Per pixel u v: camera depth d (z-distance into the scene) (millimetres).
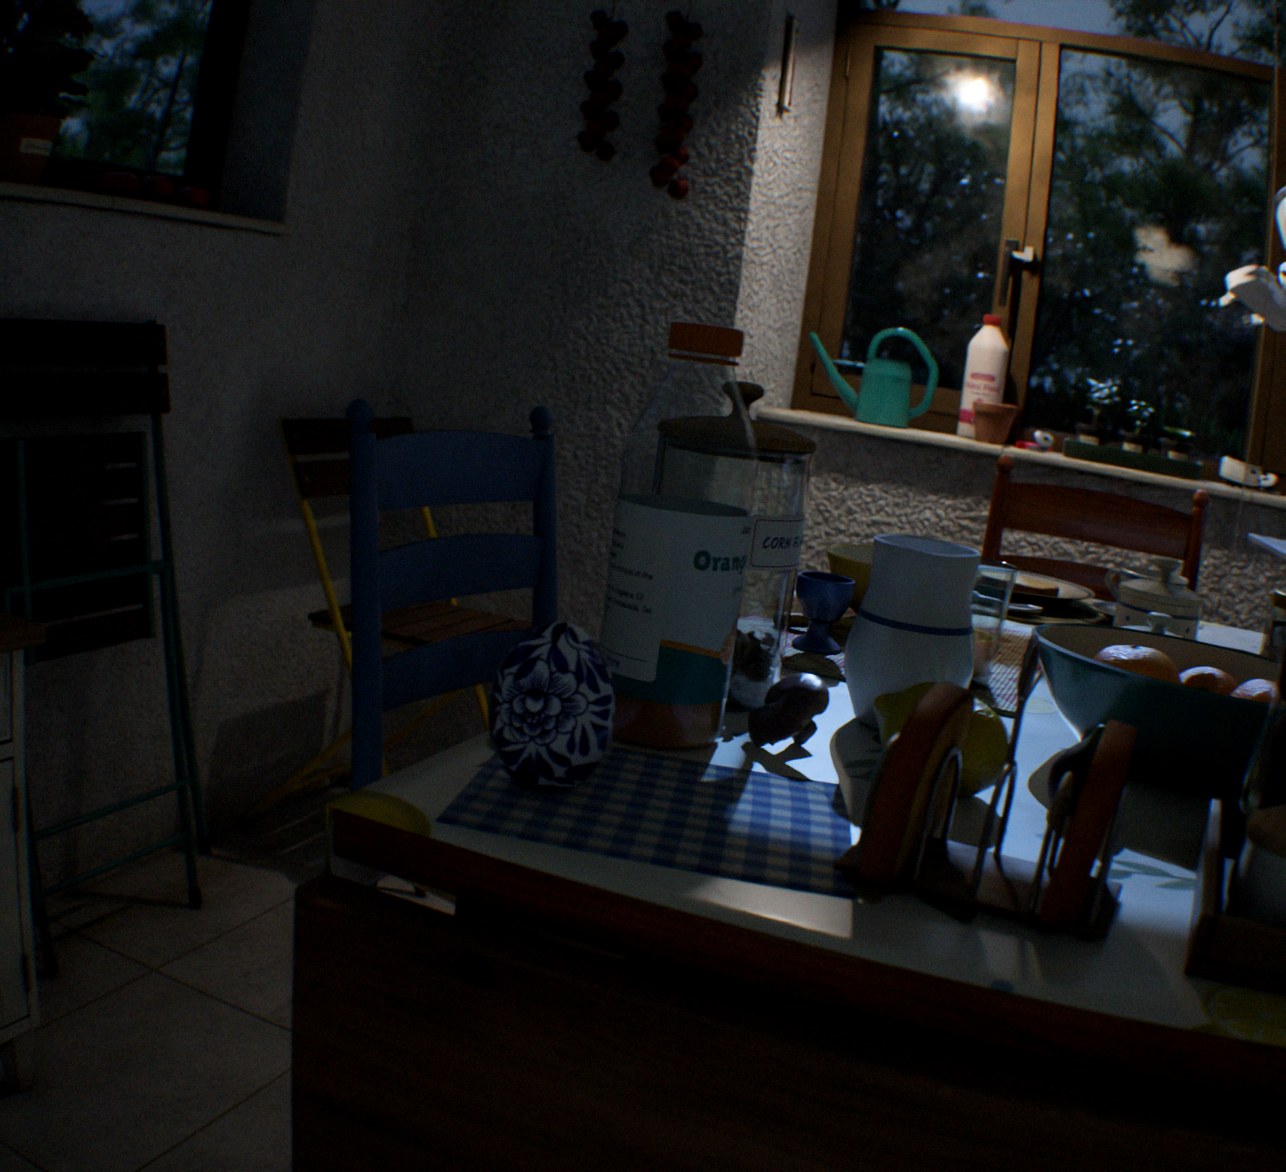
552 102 2486
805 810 684
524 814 629
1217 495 2283
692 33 2301
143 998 1753
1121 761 526
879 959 511
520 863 570
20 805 1382
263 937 2019
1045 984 497
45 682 1926
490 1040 554
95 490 1862
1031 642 566
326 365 2490
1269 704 721
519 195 2541
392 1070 579
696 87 2332
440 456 1432
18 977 1404
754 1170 511
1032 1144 462
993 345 2546
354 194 2449
